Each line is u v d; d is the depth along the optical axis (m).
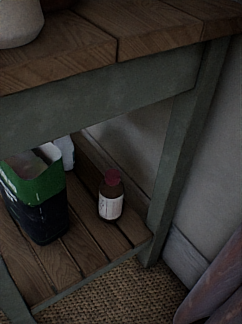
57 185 0.634
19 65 0.247
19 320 0.642
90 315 0.838
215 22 0.354
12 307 0.580
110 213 0.781
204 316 0.819
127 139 0.904
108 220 0.806
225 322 0.574
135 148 0.886
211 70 0.459
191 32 0.341
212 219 0.715
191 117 0.515
